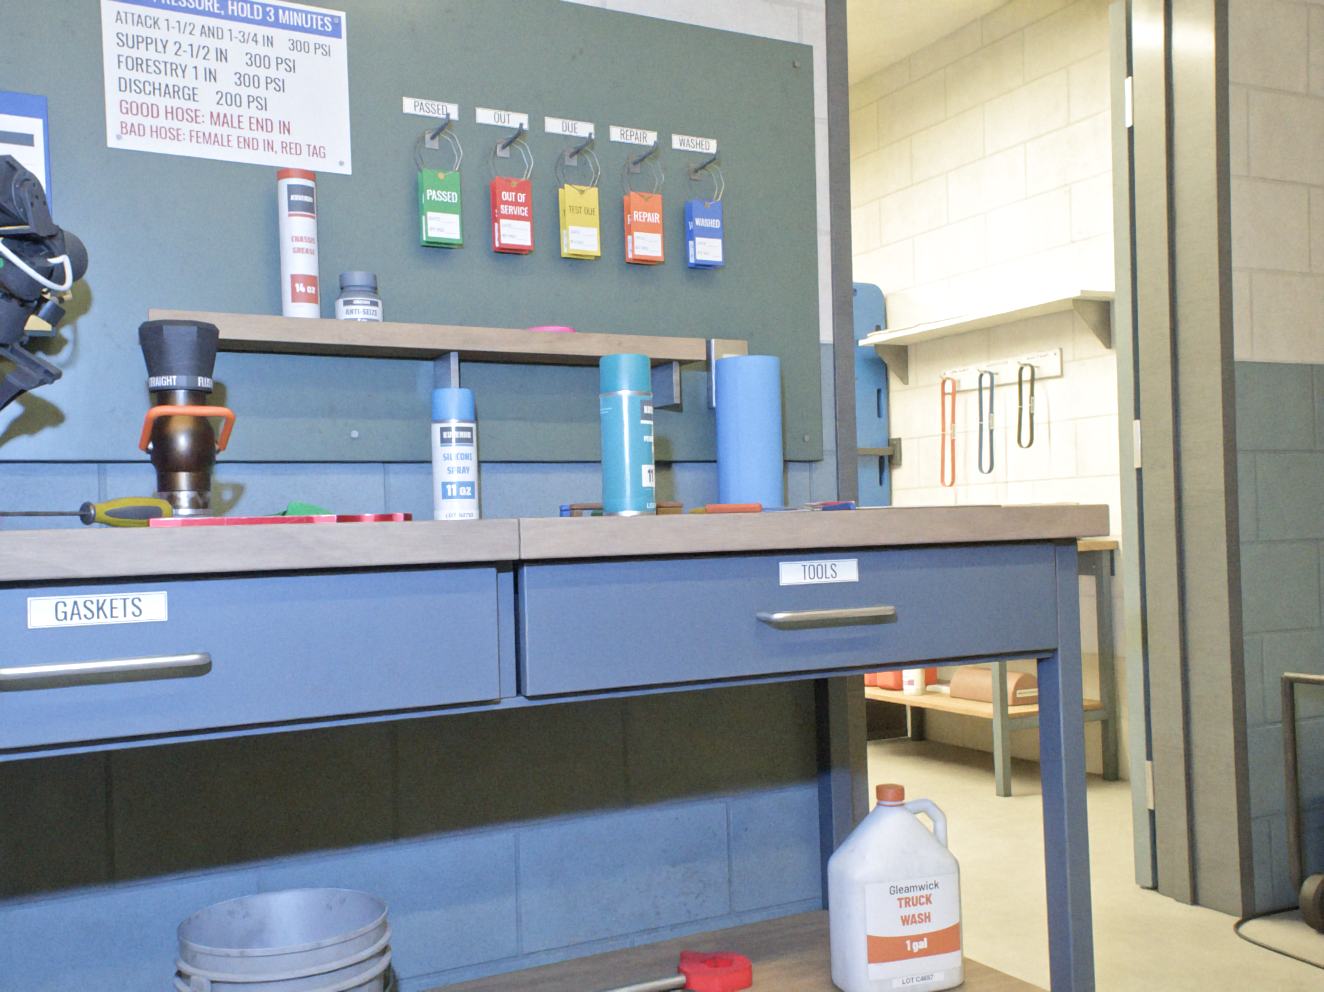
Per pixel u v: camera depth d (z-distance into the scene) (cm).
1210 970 255.6
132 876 182.7
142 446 149.2
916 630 169.3
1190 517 295.9
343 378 195.5
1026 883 317.2
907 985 188.3
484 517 207.9
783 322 233.0
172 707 126.3
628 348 206.6
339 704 133.7
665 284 221.8
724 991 191.6
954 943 191.3
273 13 191.8
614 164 217.7
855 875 187.6
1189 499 296.0
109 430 180.3
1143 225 305.7
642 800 220.2
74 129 179.2
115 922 181.6
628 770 219.1
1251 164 295.0
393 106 200.1
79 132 179.5
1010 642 176.7
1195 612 295.3
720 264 222.3
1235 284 292.0
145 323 149.1
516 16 209.9
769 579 158.8
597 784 216.3
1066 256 455.4
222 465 189.2
